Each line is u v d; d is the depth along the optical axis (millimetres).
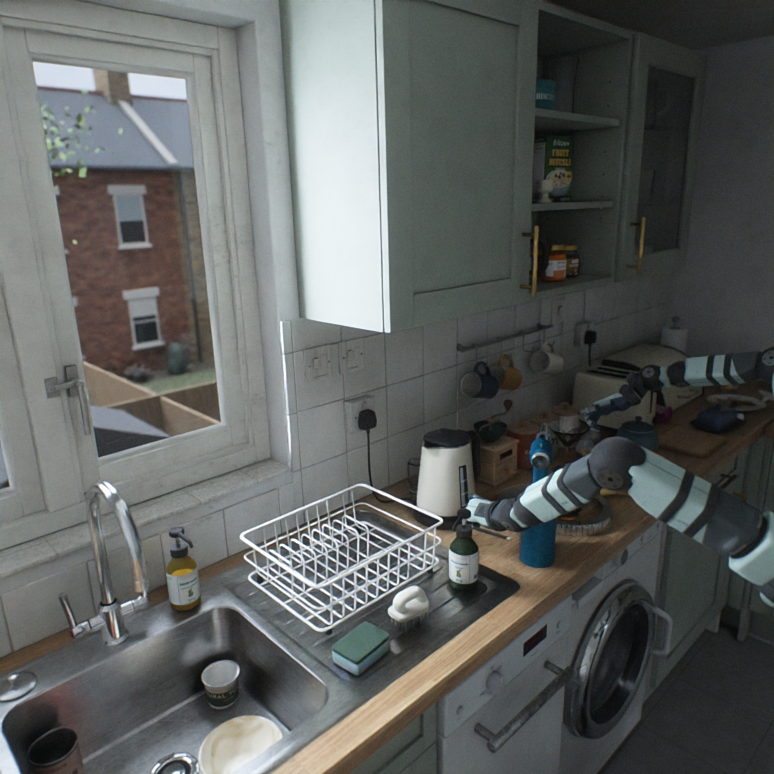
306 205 1379
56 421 1226
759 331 2683
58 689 1089
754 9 2084
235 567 1420
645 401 2105
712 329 2821
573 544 1476
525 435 1870
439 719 1165
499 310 2026
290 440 1531
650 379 1630
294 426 1531
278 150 1370
